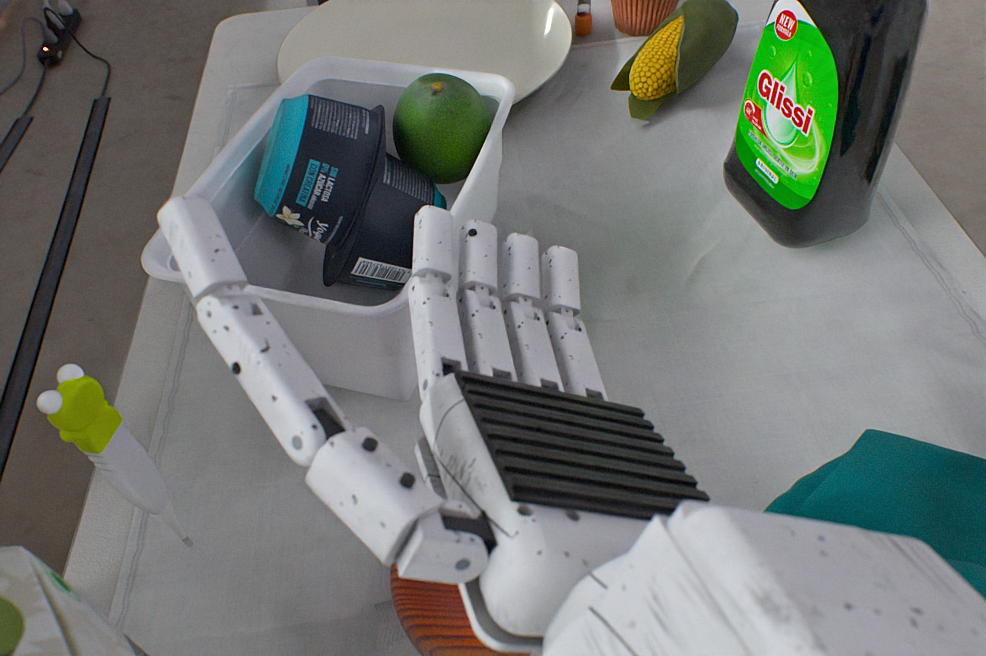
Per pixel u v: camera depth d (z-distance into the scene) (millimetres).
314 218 490
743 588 129
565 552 185
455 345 264
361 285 526
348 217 488
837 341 496
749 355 494
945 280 521
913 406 460
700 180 612
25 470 1394
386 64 564
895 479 405
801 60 480
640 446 242
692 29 652
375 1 811
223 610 412
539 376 275
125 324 1616
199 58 2329
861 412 460
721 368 489
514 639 191
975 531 402
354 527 186
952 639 135
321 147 472
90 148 2048
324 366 487
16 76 2309
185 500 459
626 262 559
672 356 499
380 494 183
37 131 2129
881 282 524
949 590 151
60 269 1746
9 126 2156
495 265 300
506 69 725
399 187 495
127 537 447
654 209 595
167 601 418
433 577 185
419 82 482
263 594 416
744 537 136
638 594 154
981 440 442
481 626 190
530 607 181
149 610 416
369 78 570
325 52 765
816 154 491
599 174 629
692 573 143
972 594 154
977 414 453
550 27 744
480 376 238
